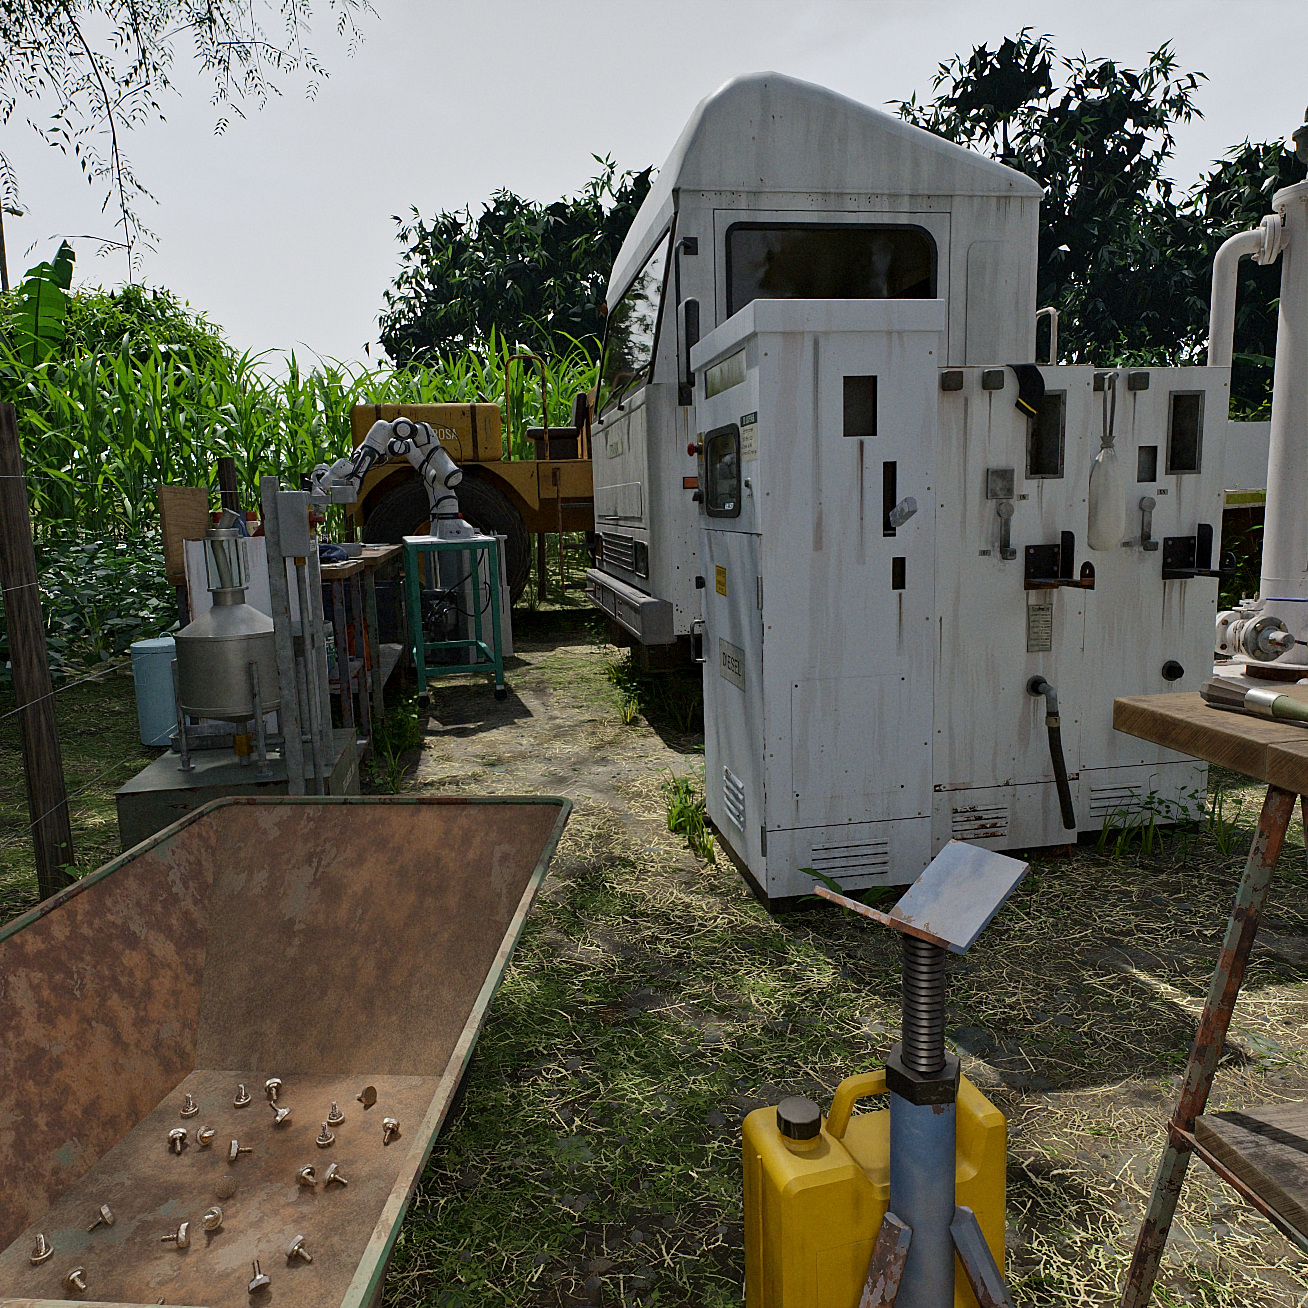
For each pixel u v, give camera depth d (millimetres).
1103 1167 1506
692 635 2915
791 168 4060
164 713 4426
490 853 1418
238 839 1474
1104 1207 1423
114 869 1275
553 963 2223
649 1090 1734
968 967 2135
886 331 2262
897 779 2434
